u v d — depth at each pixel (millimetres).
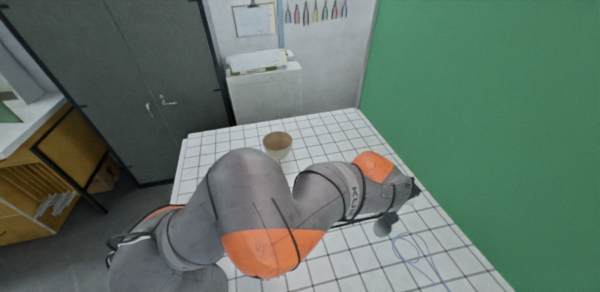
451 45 909
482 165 867
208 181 392
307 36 2036
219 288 817
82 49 1428
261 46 2008
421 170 1192
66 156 1765
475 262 918
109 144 1885
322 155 1399
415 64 1108
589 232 630
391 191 530
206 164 1374
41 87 1875
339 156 1387
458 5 860
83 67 1491
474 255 937
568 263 685
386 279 879
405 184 559
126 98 1668
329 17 1972
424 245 971
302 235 360
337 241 995
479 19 797
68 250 1840
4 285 1678
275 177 368
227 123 1989
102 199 2193
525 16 680
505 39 733
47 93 1860
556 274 718
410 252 951
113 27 1386
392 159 1353
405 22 1129
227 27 1856
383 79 1383
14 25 1305
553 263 719
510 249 829
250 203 332
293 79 1773
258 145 1488
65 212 2058
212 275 798
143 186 2258
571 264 679
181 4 1378
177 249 429
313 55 2162
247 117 1910
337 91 2483
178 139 1988
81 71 1503
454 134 960
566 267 691
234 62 1763
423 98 1094
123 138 1872
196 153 1451
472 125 878
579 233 649
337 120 1665
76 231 1958
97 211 2095
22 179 1690
